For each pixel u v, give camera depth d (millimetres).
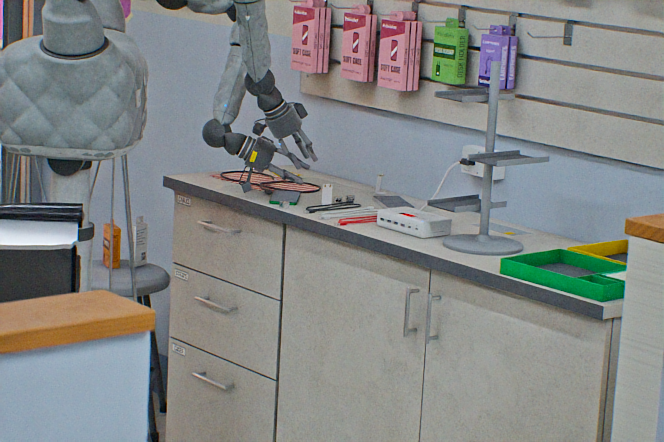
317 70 4786
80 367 2261
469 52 4400
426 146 4584
